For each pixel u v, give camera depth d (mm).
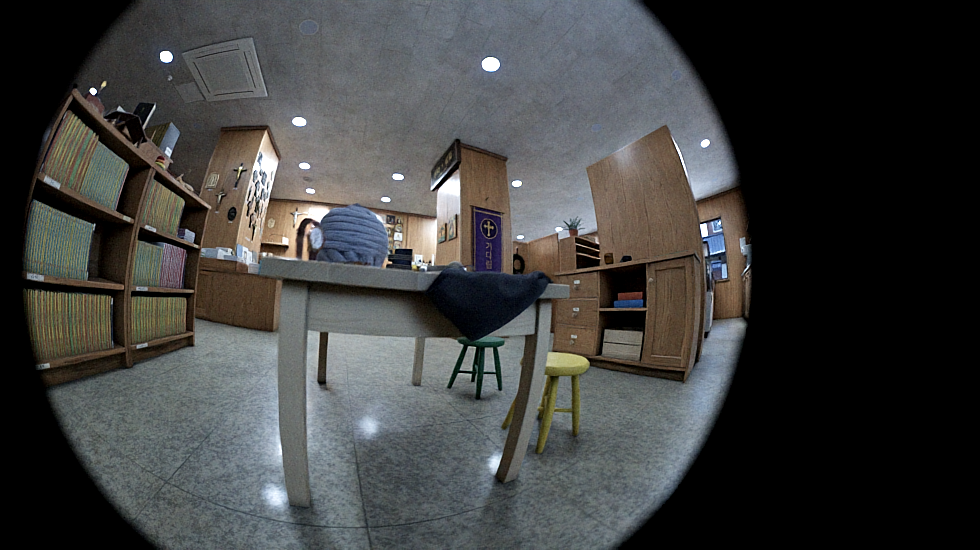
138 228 676
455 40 1515
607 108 1613
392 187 4997
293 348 357
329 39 1586
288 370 351
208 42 1246
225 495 260
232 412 632
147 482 158
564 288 436
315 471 447
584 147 2490
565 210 4774
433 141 3261
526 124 2472
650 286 864
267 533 201
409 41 1607
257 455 450
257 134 2916
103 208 436
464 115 2594
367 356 1802
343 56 1821
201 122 2549
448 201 3488
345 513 311
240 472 357
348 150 3677
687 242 779
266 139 3066
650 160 1079
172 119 2264
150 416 385
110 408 279
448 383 1177
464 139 3098
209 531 141
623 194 1476
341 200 5913
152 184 741
